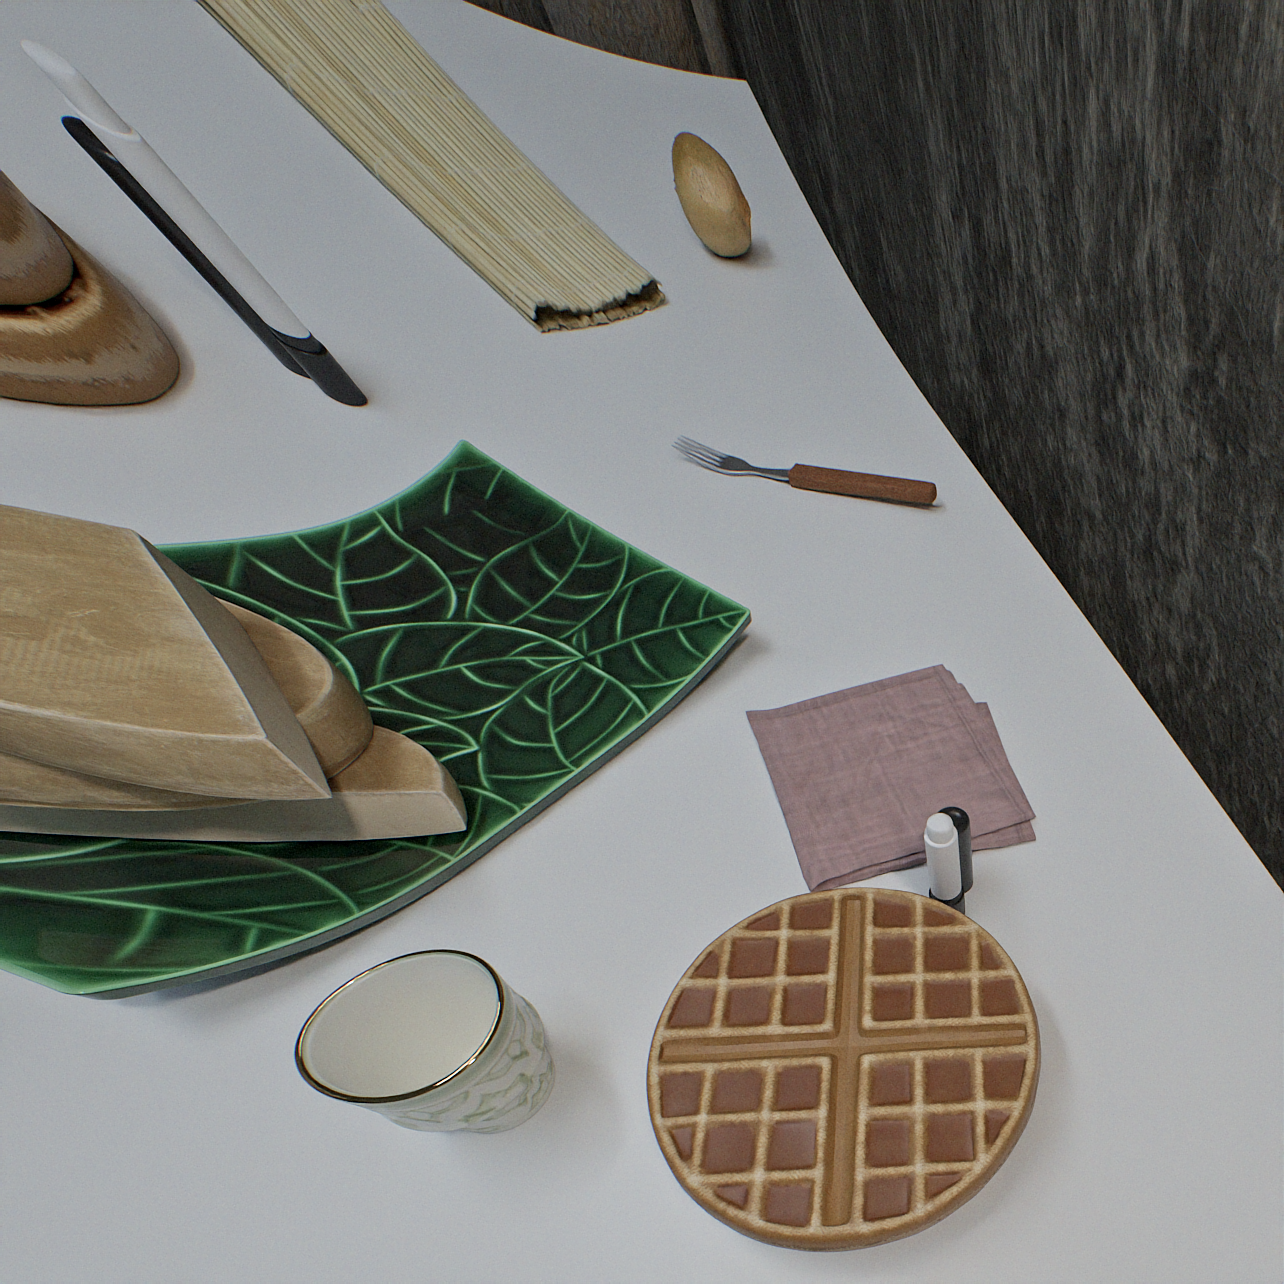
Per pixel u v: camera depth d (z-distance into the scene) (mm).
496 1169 358
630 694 492
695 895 434
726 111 869
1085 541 976
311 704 400
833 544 592
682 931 423
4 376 559
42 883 394
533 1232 346
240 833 412
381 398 627
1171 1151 375
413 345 659
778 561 579
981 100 897
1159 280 705
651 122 841
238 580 514
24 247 570
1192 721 901
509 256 710
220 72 736
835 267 792
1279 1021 411
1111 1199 363
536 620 520
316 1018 318
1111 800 480
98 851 408
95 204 651
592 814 459
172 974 372
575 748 471
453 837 436
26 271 568
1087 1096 386
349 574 528
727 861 446
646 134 833
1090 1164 370
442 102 768
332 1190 352
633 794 467
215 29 753
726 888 437
